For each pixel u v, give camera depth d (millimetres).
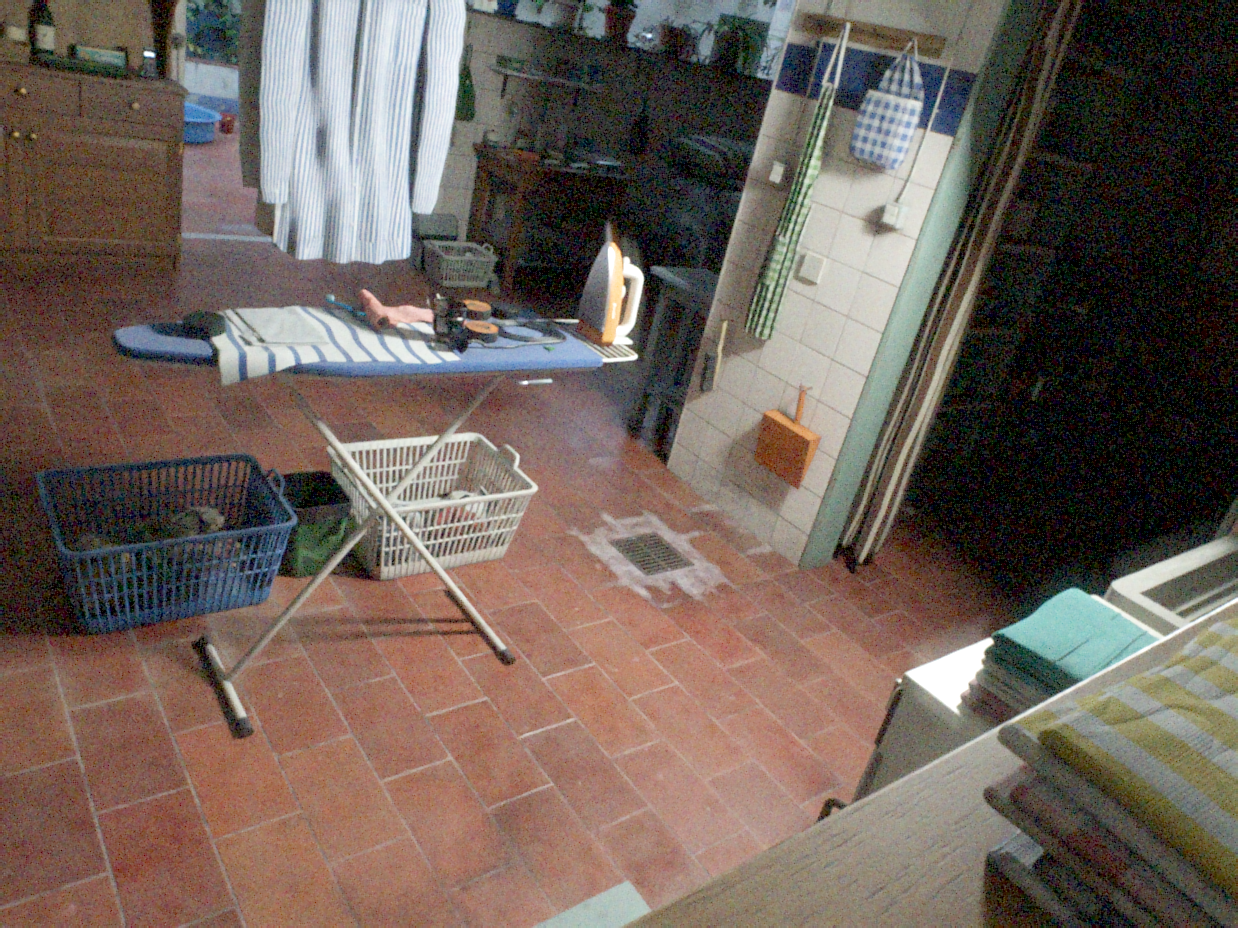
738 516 3479
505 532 2815
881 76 2818
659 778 2176
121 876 1651
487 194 5884
